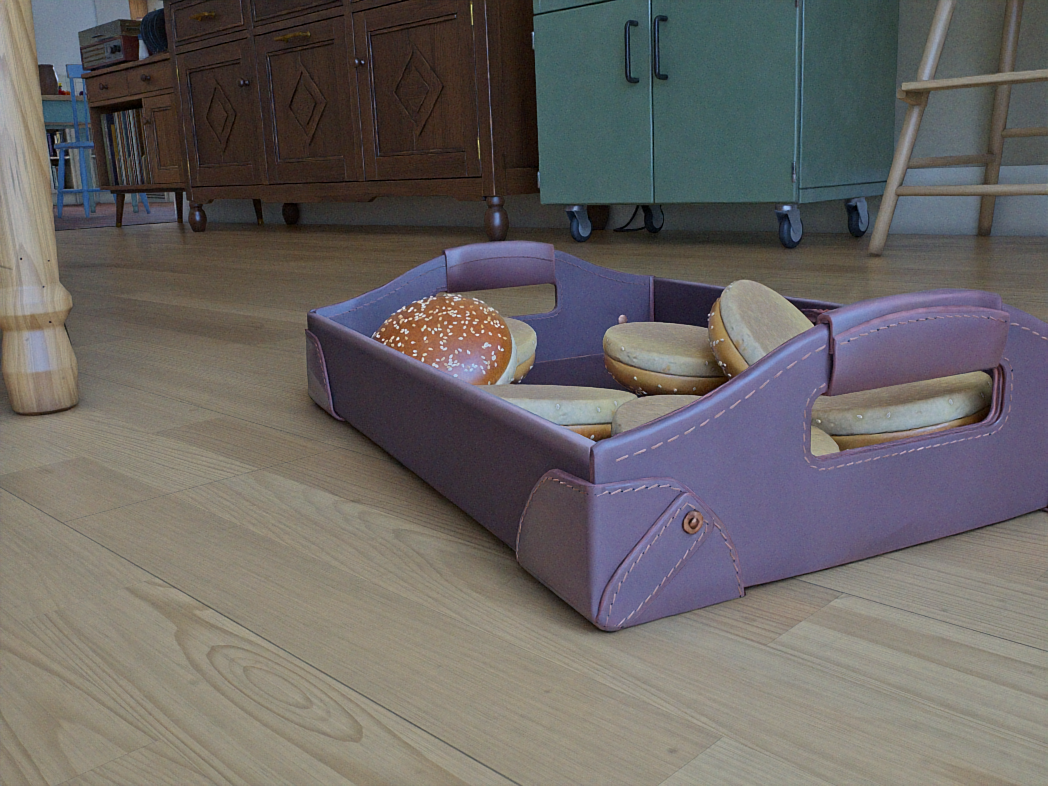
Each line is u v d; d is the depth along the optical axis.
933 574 0.465
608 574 0.414
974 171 2.214
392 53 2.829
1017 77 1.611
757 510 0.447
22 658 0.421
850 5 2.045
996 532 0.512
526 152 2.715
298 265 2.218
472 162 2.668
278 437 0.760
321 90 3.103
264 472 0.671
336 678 0.393
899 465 0.481
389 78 2.859
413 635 0.426
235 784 0.327
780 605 0.439
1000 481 0.515
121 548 0.543
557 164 2.424
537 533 0.454
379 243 2.797
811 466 0.455
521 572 0.487
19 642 0.436
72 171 10.795
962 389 0.532
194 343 1.216
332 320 0.850
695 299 0.923
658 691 0.373
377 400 0.682
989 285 1.420
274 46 3.223
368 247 2.664
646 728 0.349
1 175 0.814
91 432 0.800
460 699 0.373
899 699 0.360
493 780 0.323
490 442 0.503
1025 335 0.502
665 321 0.974
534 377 0.874
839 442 0.544
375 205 3.770
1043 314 1.159
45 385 0.859
